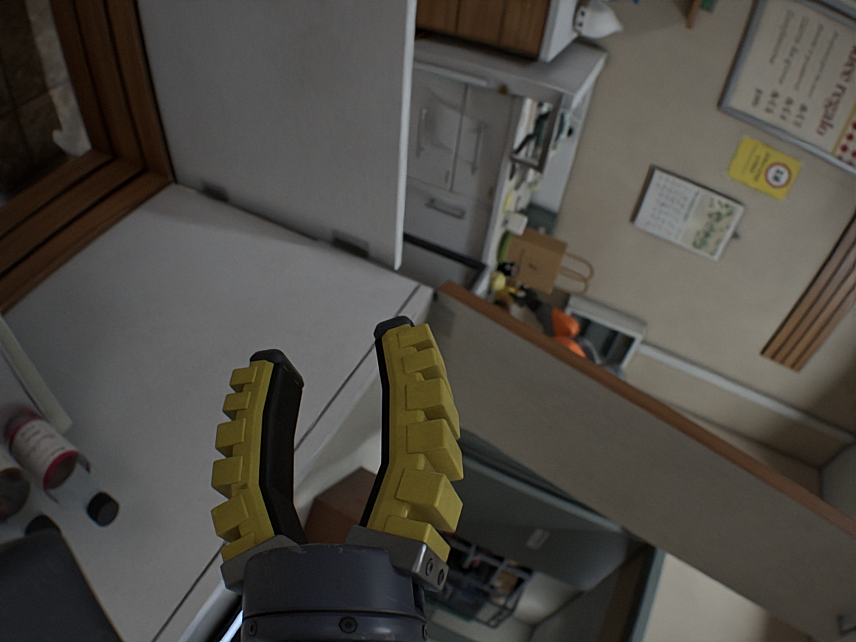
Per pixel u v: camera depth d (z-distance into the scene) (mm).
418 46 1618
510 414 891
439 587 135
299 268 825
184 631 443
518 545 2937
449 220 2031
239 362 688
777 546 663
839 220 1764
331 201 814
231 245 850
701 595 2066
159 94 825
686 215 2108
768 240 1992
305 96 693
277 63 673
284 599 110
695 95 1790
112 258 803
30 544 50
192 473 569
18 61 862
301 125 734
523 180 2096
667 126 1926
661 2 1627
